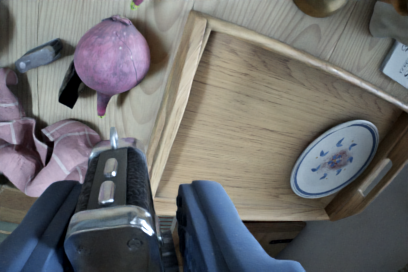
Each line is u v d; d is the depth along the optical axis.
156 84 0.292
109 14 0.235
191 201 0.052
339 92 0.332
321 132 0.373
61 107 0.287
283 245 1.269
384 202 0.820
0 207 1.432
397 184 0.781
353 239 0.920
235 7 0.251
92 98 0.288
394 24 0.240
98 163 0.051
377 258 0.788
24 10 0.212
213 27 0.226
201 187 0.058
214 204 0.050
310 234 1.172
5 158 0.253
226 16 0.256
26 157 0.273
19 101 0.258
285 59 0.289
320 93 0.327
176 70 0.248
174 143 0.338
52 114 0.290
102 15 0.234
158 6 0.239
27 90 0.264
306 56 0.262
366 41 0.296
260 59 0.284
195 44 0.220
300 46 0.289
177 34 0.260
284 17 0.265
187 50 0.220
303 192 0.439
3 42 0.225
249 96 0.313
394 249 0.731
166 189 0.392
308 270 1.120
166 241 0.058
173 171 0.370
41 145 0.270
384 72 0.322
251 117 0.333
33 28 0.225
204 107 0.312
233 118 0.329
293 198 0.471
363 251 0.857
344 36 0.288
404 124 0.374
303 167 0.403
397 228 0.742
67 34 0.237
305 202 0.490
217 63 0.279
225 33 0.233
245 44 0.270
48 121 0.294
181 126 0.324
